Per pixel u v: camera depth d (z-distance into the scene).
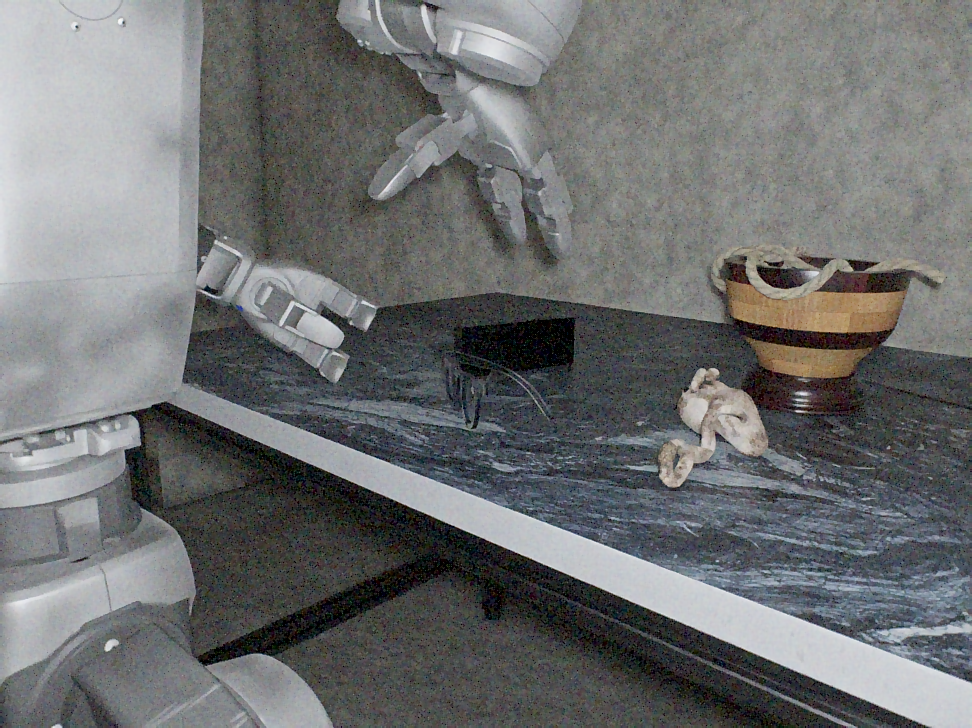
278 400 0.769
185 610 0.415
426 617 1.714
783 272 0.709
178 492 2.286
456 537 0.588
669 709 1.419
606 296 1.509
